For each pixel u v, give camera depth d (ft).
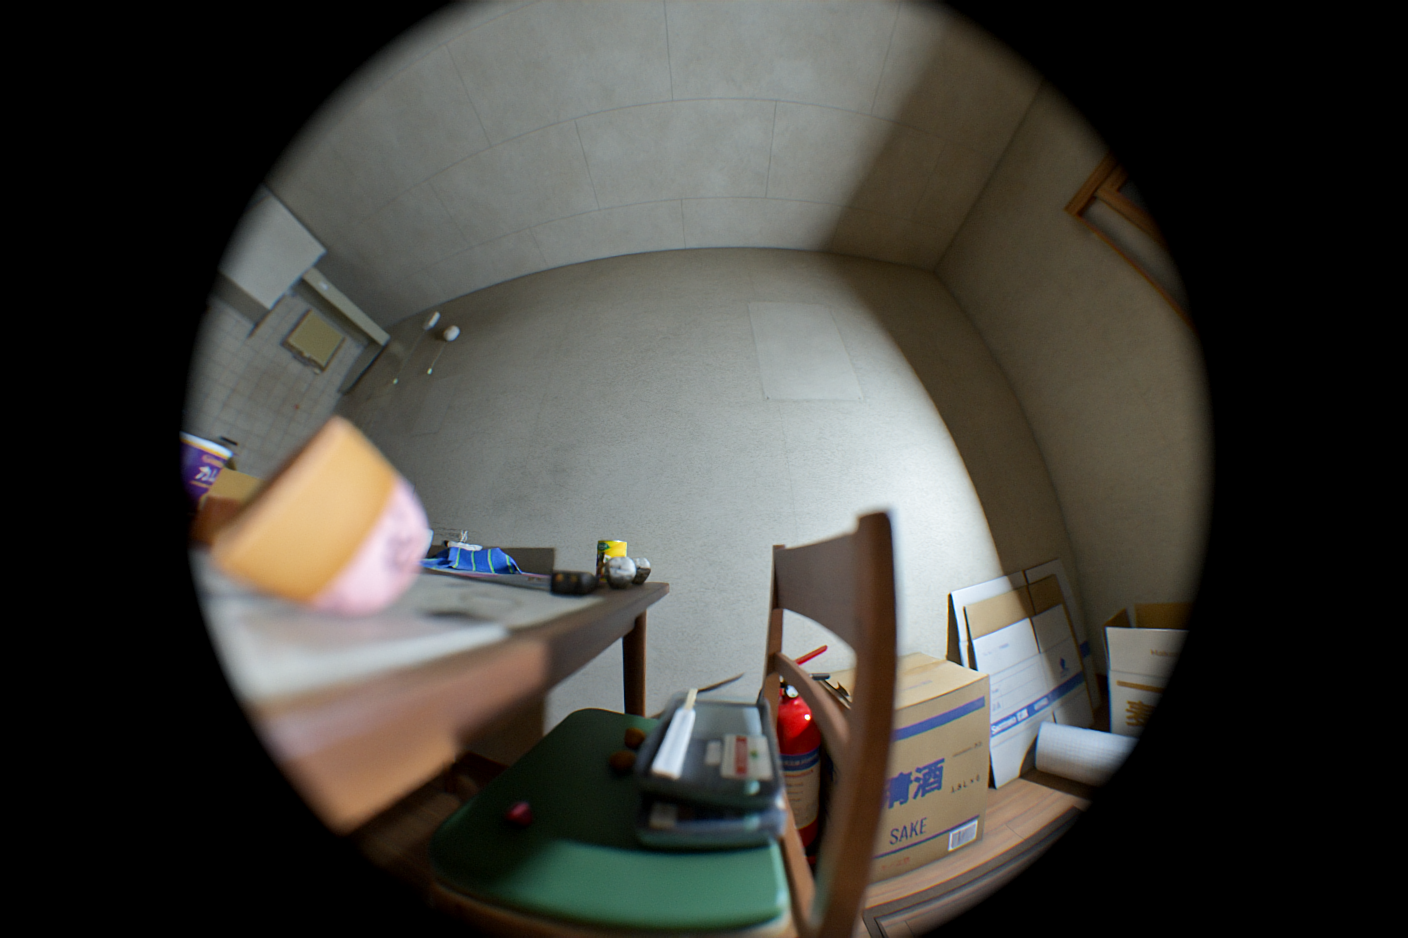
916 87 1.495
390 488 0.321
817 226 3.835
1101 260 1.181
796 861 0.426
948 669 1.371
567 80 1.710
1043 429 2.463
